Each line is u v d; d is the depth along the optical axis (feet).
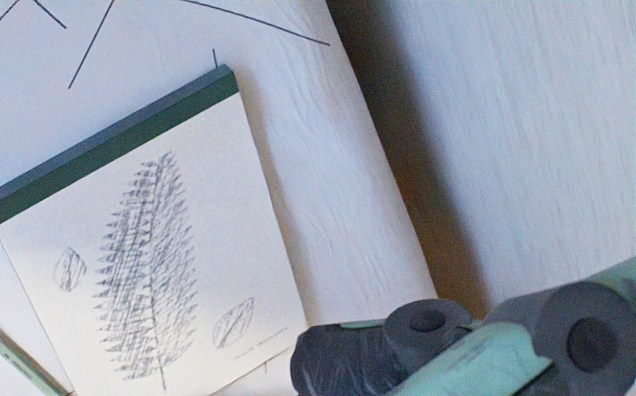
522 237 2.873
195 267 2.459
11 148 2.146
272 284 2.594
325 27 2.400
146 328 2.470
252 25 2.285
